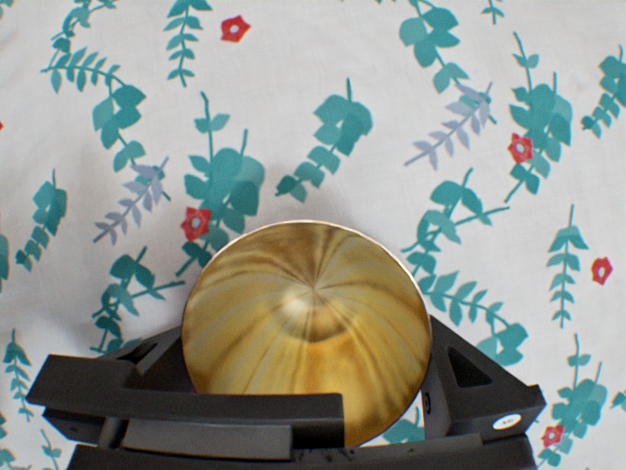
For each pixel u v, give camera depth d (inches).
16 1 9.75
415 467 2.50
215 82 9.59
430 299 9.68
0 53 9.88
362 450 2.95
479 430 3.89
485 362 4.32
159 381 4.10
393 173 9.56
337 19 9.39
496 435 4.04
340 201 9.60
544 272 9.50
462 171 9.47
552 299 9.53
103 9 9.64
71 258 10.08
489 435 4.01
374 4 9.32
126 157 9.84
